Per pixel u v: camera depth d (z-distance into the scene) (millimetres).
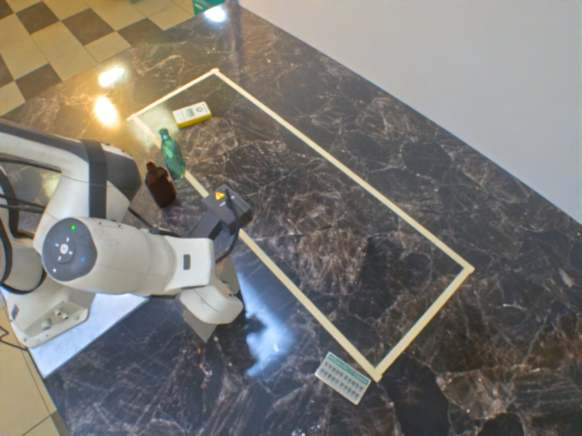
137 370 745
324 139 1089
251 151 1066
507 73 855
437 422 687
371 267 869
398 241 906
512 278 848
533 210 952
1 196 439
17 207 483
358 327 793
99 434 677
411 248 895
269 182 1005
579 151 822
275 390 726
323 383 733
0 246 515
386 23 1039
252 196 981
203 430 686
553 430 666
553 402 695
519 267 863
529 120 882
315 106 1167
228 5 1520
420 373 739
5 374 1454
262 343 777
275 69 1271
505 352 756
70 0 3191
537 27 735
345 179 1009
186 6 3028
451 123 1082
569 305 807
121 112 1164
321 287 844
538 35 743
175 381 735
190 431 684
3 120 361
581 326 779
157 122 1136
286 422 694
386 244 901
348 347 771
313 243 905
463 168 1030
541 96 821
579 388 707
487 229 921
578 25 667
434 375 736
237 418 698
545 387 712
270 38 1377
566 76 748
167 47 1356
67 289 730
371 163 1039
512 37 792
